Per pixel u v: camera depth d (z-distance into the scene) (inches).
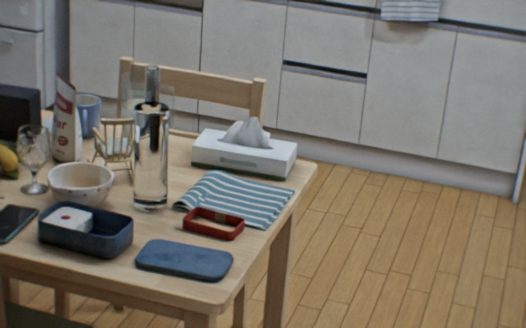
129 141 82.38
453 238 139.27
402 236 138.66
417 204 148.92
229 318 115.65
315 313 118.09
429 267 130.84
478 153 151.72
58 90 86.56
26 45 164.92
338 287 124.20
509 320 119.92
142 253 72.17
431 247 136.22
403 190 153.36
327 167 159.48
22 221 75.66
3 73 168.48
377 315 118.72
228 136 89.71
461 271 130.48
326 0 150.30
